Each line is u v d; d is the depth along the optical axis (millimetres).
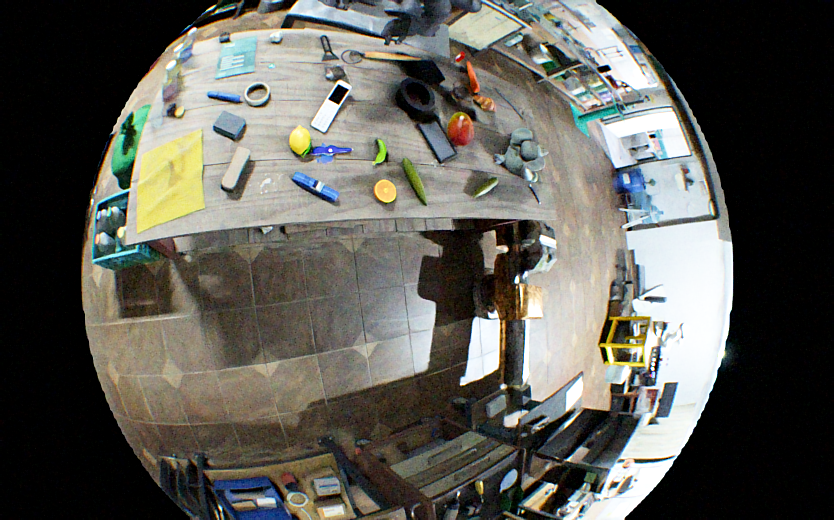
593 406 3356
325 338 1632
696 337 2905
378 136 1001
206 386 1250
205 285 1307
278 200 821
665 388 2974
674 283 3485
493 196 1270
